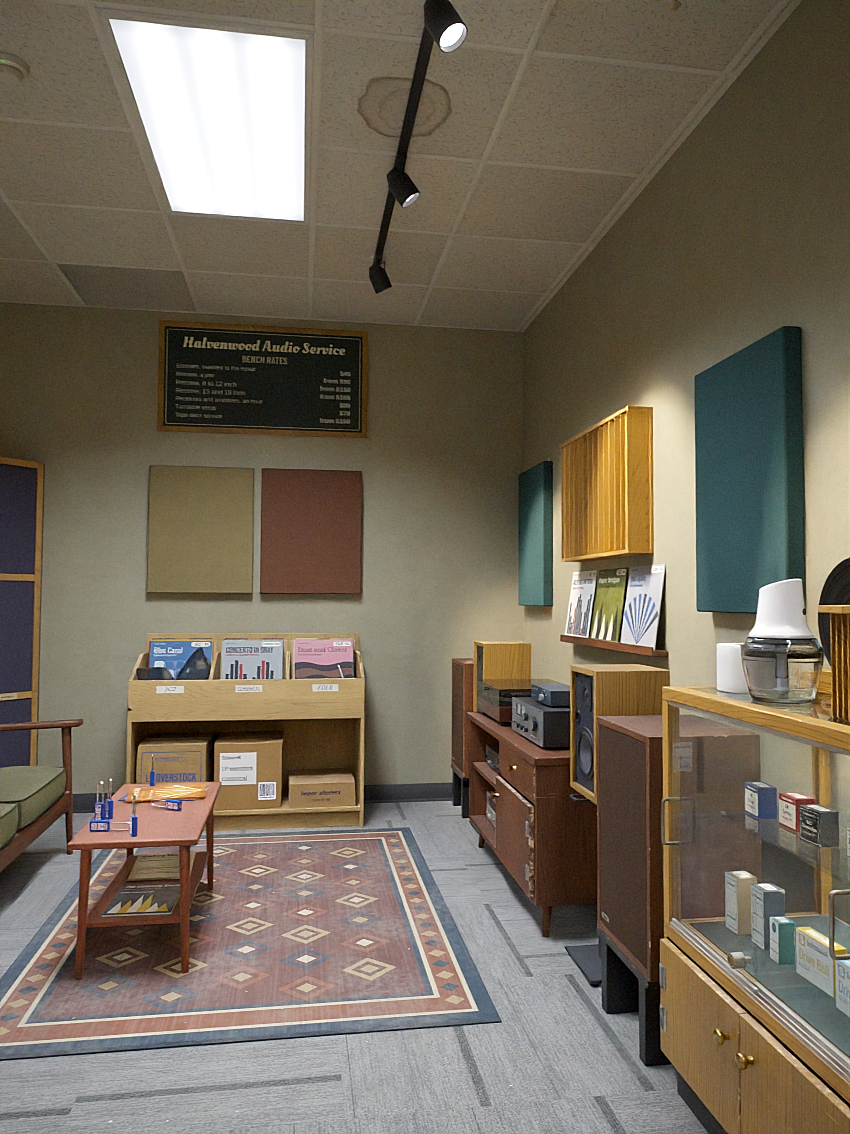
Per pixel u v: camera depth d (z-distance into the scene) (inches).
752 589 90.16
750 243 95.43
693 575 108.32
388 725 184.55
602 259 142.70
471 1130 70.58
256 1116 72.33
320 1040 84.81
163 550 176.48
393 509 186.74
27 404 175.47
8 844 114.73
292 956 104.16
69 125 109.58
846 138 78.72
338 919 116.23
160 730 175.74
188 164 118.92
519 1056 82.03
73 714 174.34
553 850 109.93
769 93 91.89
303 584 180.78
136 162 118.94
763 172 92.90
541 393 178.19
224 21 89.56
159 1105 73.83
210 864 127.56
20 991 94.57
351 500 183.17
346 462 185.52
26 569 171.84
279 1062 80.76
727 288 100.49
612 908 89.20
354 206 131.80
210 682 159.93
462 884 131.31
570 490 146.39
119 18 88.64
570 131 110.43
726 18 88.85
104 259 153.19
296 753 179.94
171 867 118.35
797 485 84.47
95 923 99.22
